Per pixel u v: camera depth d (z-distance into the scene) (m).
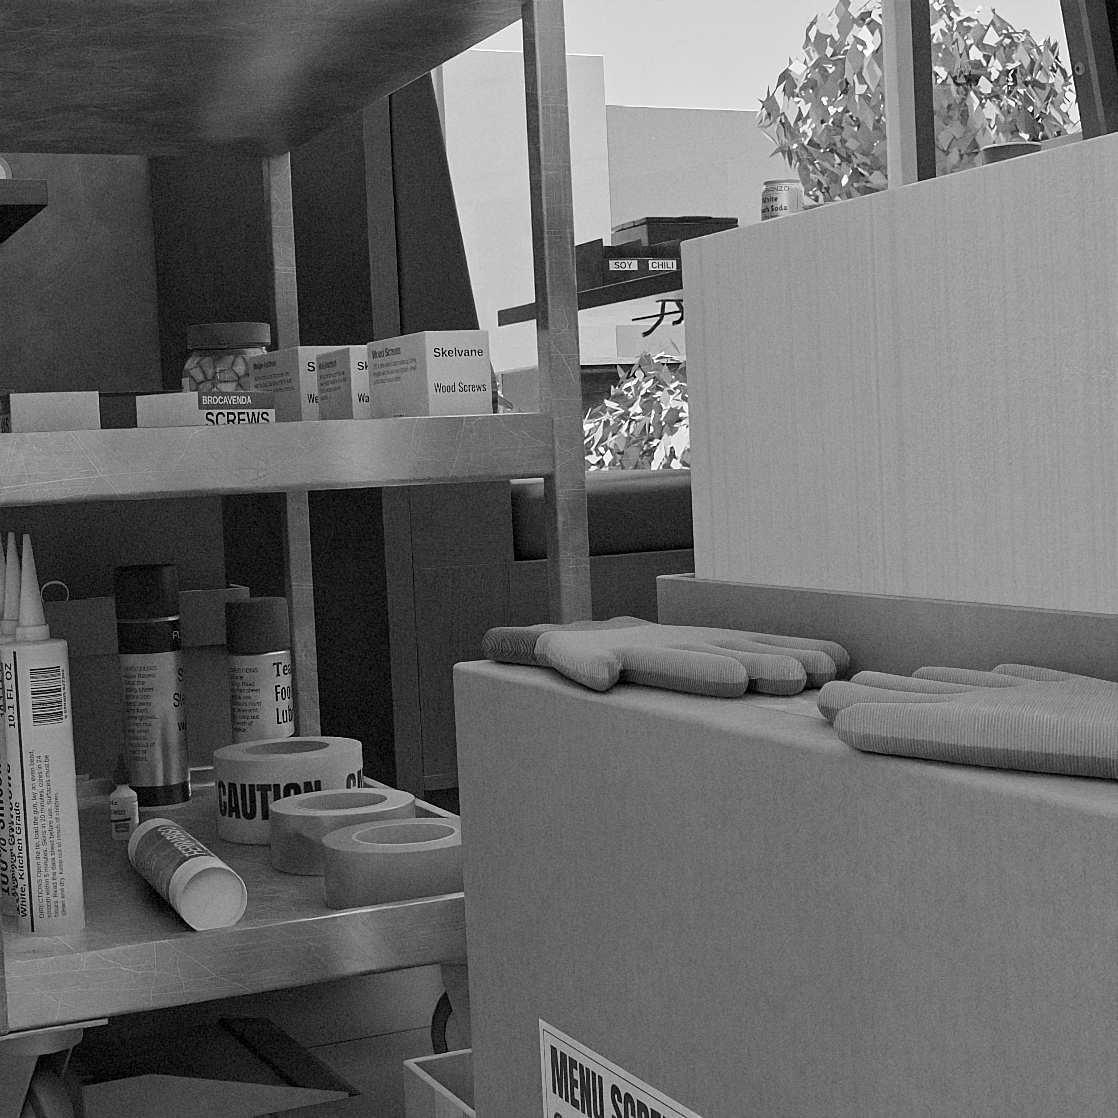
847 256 0.918
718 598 1.020
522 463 1.373
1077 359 0.771
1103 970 0.573
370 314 2.258
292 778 1.664
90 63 1.505
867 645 0.892
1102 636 0.741
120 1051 1.603
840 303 0.927
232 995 1.298
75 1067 1.424
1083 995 0.582
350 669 2.419
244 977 1.300
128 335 3.265
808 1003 0.729
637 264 3.231
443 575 2.300
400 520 2.275
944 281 0.849
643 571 2.412
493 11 1.395
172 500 2.061
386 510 2.267
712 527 1.059
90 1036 1.623
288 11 1.364
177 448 1.269
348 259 2.319
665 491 2.422
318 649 2.539
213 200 2.882
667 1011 0.838
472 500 2.313
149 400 1.404
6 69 1.511
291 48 1.487
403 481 1.337
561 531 1.384
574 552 1.389
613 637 0.961
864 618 0.893
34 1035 1.244
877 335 0.900
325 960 1.323
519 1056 0.997
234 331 1.859
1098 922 0.573
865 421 0.914
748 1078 0.776
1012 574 0.819
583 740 0.899
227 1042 1.613
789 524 0.984
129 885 1.531
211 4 1.332
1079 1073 0.586
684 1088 0.828
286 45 1.475
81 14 1.342
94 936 1.367
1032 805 0.598
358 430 1.321
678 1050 0.831
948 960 0.645
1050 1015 0.597
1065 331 0.777
